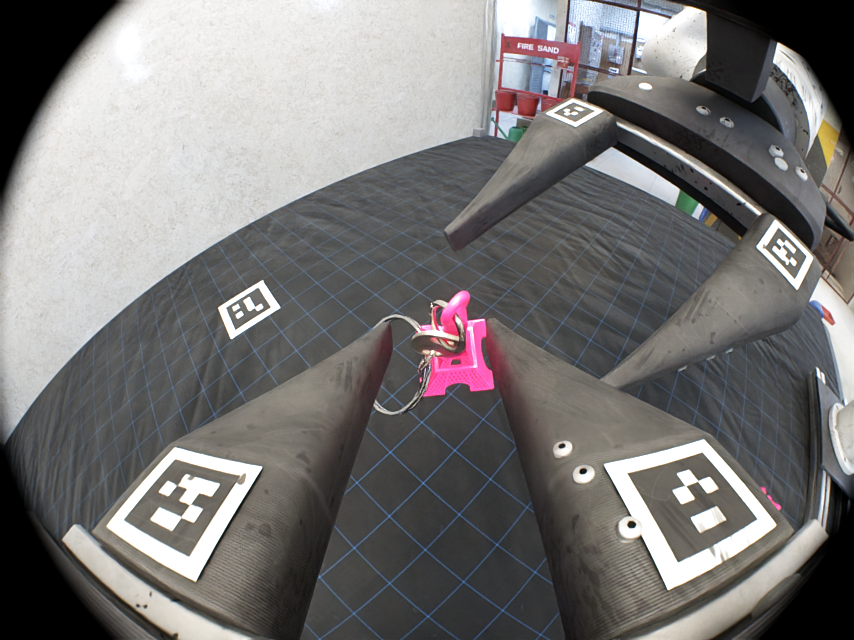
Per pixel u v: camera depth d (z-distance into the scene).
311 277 0.406
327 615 0.155
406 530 0.208
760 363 0.294
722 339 0.054
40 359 0.229
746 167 0.057
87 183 0.226
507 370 0.067
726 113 0.063
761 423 0.234
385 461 0.247
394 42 0.495
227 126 0.380
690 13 0.084
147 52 0.187
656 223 0.536
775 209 0.054
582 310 0.363
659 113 0.077
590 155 0.105
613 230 0.499
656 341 0.063
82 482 0.173
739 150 0.057
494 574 0.182
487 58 0.679
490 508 0.219
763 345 0.316
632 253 0.453
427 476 0.238
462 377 0.096
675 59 0.121
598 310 0.363
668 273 0.421
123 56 0.157
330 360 0.069
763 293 0.050
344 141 0.582
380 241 0.459
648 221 0.538
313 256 0.439
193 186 0.393
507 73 4.378
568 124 0.100
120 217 0.306
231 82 0.334
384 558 0.192
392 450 0.253
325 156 0.571
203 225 0.447
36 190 0.143
